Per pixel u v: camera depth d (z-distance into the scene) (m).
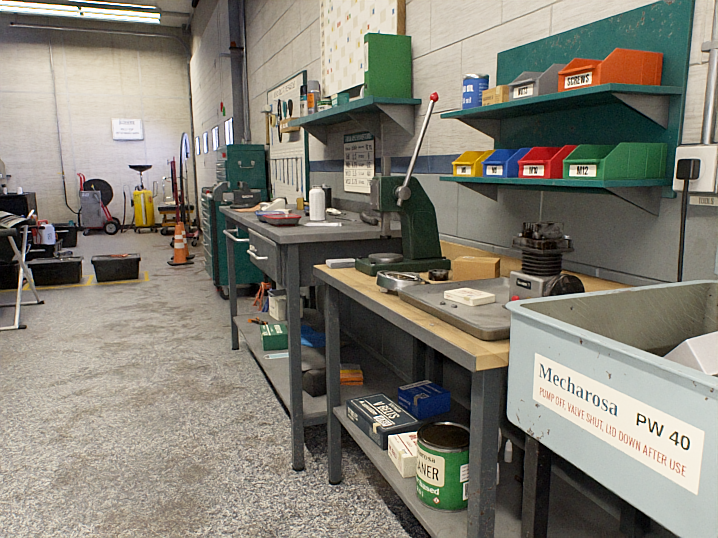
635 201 1.143
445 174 2.017
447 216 2.017
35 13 8.862
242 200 3.151
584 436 0.715
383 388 2.312
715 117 1.043
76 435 2.390
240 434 2.388
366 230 2.030
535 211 1.563
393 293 1.463
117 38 9.937
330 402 1.941
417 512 1.353
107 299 4.876
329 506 1.876
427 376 2.260
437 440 1.367
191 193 10.840
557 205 1.478
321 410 2.107
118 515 1.837
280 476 2.061
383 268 1.694
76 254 7.462
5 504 1.902
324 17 2.999
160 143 10.486
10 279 5.334
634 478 0.644
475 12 1.762
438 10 1.971
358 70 2.603
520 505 1.376
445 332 1.116
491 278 1.507
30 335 3.836
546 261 1.178
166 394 2.817
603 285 1.319
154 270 6.246
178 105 10.488
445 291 1.378
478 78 1.542
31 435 2.394
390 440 1.592
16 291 5.224
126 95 10.140
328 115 2.550
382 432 1.636
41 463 2.165
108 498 1.932
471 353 0.994
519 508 1.364
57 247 7.198
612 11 1.263
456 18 1.866
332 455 1.979
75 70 9.786
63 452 2.248
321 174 3.387
